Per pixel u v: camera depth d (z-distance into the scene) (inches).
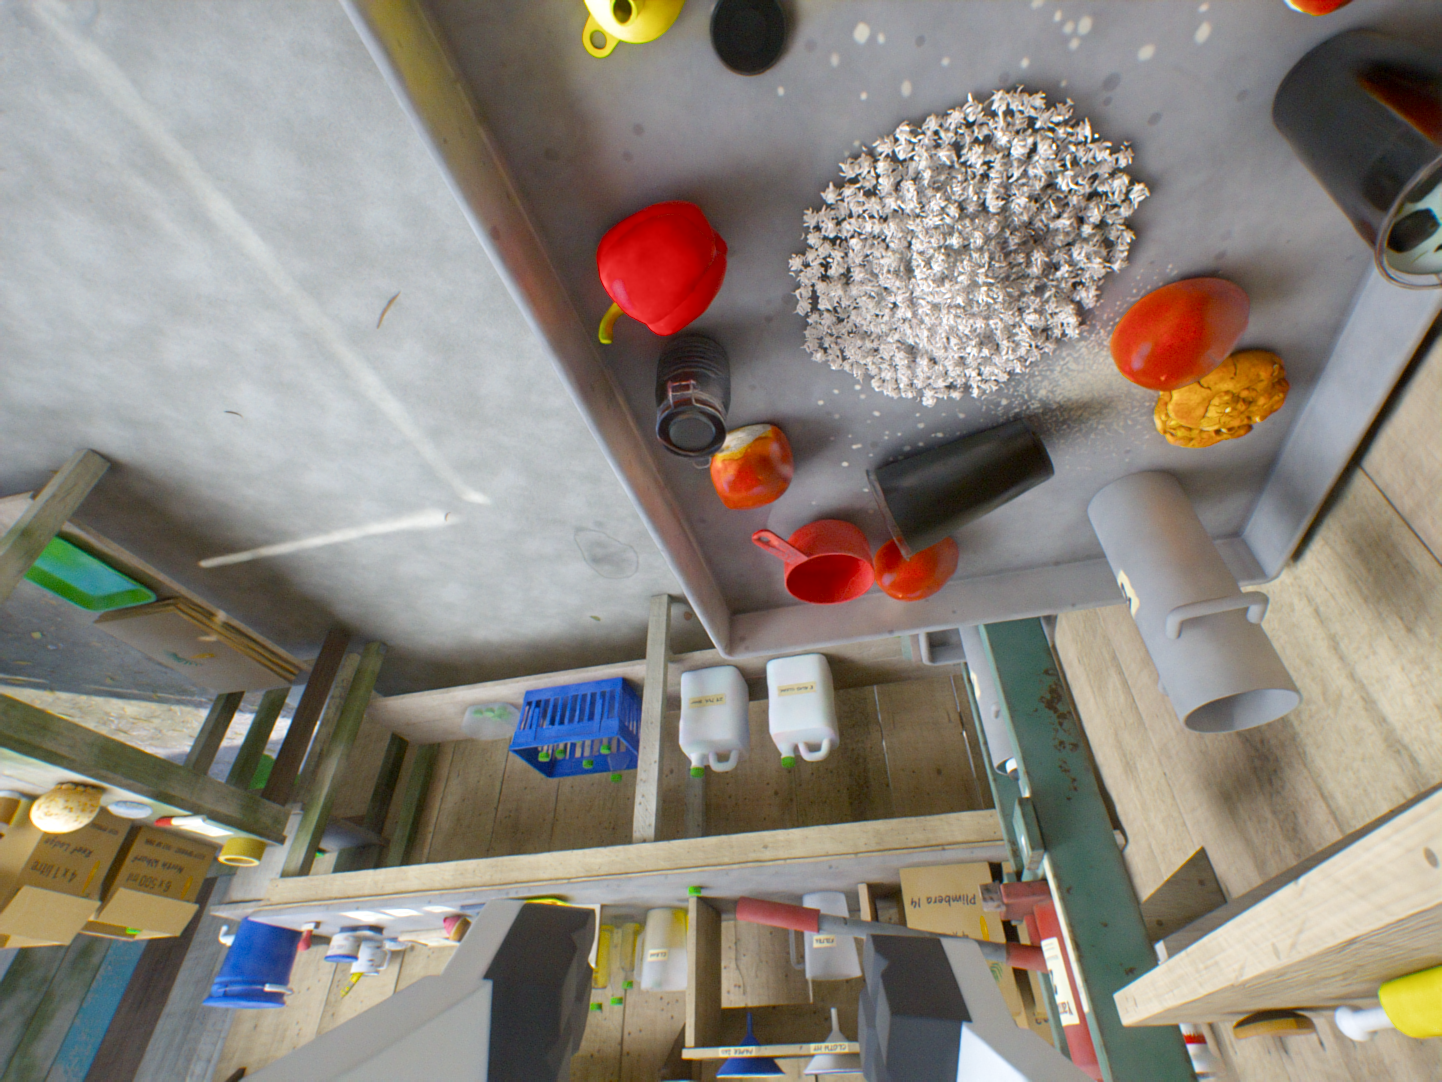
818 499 28.40
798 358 22.91
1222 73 16.68
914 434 25.69
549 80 16.48
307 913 76.50
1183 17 15.79
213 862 143.44
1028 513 29.40
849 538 27.93
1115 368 23.47
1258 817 37.06
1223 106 17.25
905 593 30.04
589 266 20.20
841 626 33.20
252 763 97.33
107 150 48.63
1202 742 42.43
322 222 52.95
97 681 108.85
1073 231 19.15
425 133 15.17
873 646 87.20
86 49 43.97
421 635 100.24
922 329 20.60
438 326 60.29
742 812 92.83
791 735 83.21
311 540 82.78
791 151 17.85
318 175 50.26
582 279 20.52
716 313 21.51
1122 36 16.05
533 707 92.23
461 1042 3.01
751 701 102.51
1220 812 41.79
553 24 15.62
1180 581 24.44
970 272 18.77
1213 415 23.73
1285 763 33.40
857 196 18.47
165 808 71.24
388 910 76.00
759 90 16.75
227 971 80.24
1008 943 36.22
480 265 55.96
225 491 75.86
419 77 14.86
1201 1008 17.17
